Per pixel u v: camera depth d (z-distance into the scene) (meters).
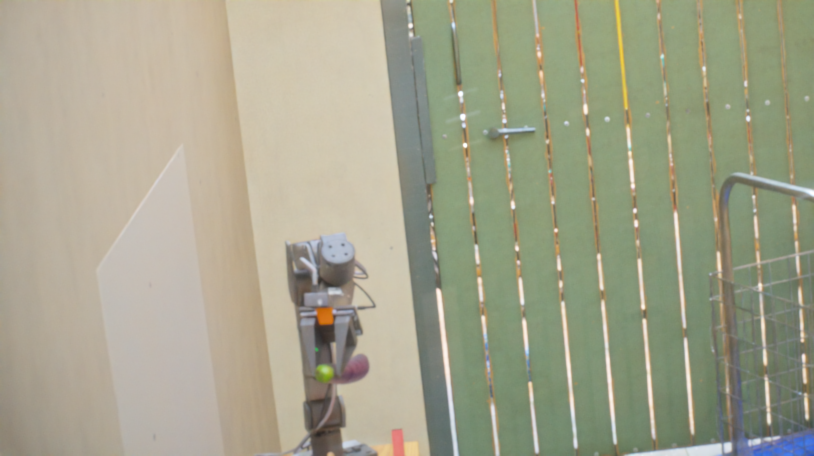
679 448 5.267
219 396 3.834
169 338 3.216
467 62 5.043
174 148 3.563
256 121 4.902
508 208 5.113
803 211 5.154
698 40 5.064
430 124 5.038
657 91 5.081
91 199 2.621
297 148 4.919
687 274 5.167
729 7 5.053
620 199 5.124
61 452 2.219
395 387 5.036
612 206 5.126
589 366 5.196
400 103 5.024
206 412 3.589
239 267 4.509
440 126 5.068
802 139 5.121
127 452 2.667
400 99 5.022
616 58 5.061
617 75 5.068
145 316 2.981
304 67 4.886
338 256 3.256
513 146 5.086
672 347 5.199
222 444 3.778
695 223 5.145
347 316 3.233
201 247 3.815
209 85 4.276
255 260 4.928
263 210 4.941
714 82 5.084
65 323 2.339
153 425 2.932
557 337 5.178
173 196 3.467
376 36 4.882
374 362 5.022
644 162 5.110
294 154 4.921
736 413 4.662
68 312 2.366
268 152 4.917
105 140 2.790
